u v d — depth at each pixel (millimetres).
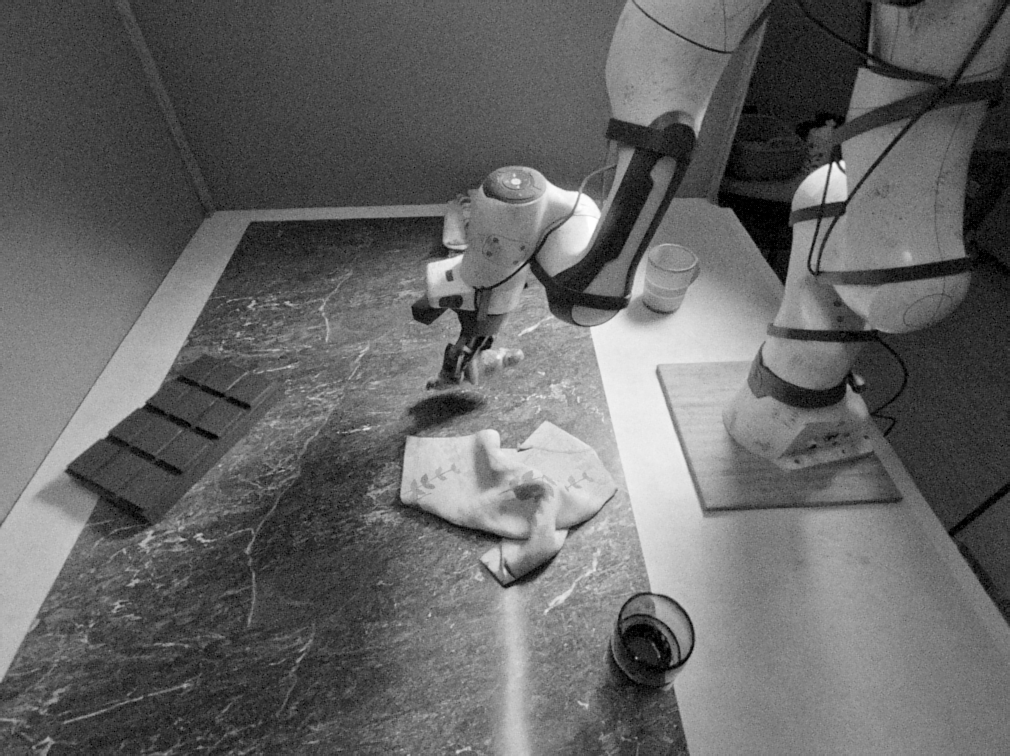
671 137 486
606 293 597
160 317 1060
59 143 873
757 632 643
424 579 690
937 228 504
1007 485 1126
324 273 1158
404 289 1117
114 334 991
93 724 577
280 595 676
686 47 458
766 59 2452
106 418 879
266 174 1290
